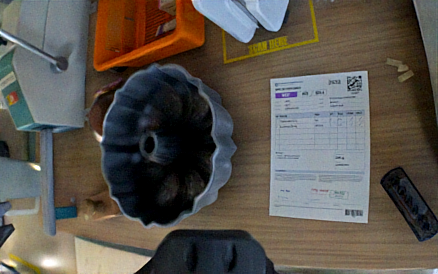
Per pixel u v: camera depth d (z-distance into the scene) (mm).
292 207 459
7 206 422
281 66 483
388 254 379
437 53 319
